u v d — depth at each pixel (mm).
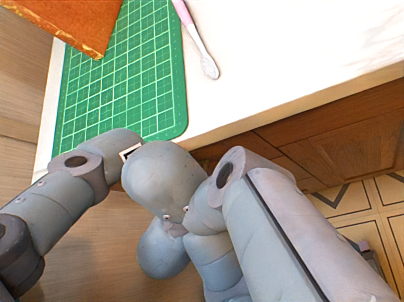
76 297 464
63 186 101
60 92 418
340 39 263
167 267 110
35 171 388
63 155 114
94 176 112
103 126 355
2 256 75
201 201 89
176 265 112
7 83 465
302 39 280
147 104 335
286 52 283
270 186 65
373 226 942
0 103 447
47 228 90
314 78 261
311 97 266
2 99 451
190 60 334
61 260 460
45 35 558
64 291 450
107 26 404
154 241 108
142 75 355
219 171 85
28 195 93
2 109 447
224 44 320
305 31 281
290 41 285
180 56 338
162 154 88
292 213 55
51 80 445
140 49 373
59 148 377
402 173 956
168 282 661
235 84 296
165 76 338
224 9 337
